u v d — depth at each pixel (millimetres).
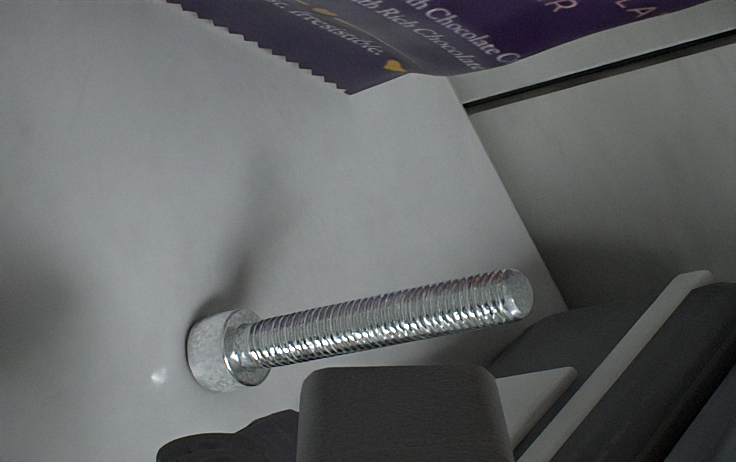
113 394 273
